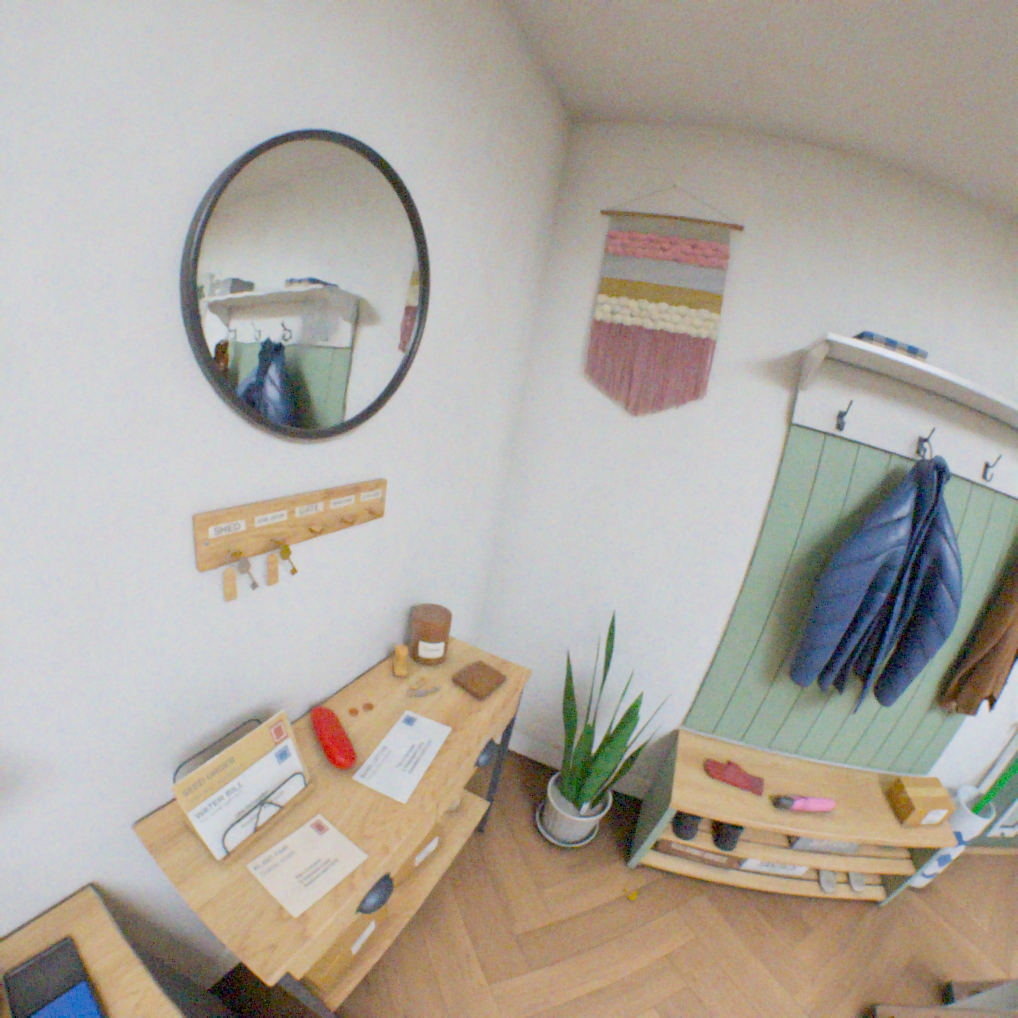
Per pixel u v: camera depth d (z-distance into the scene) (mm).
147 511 398
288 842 440
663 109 975
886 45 353
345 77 423
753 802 959
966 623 842
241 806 424
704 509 1226
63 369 262
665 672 1342
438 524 1110
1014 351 676
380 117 521
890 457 944
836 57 474
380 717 776
